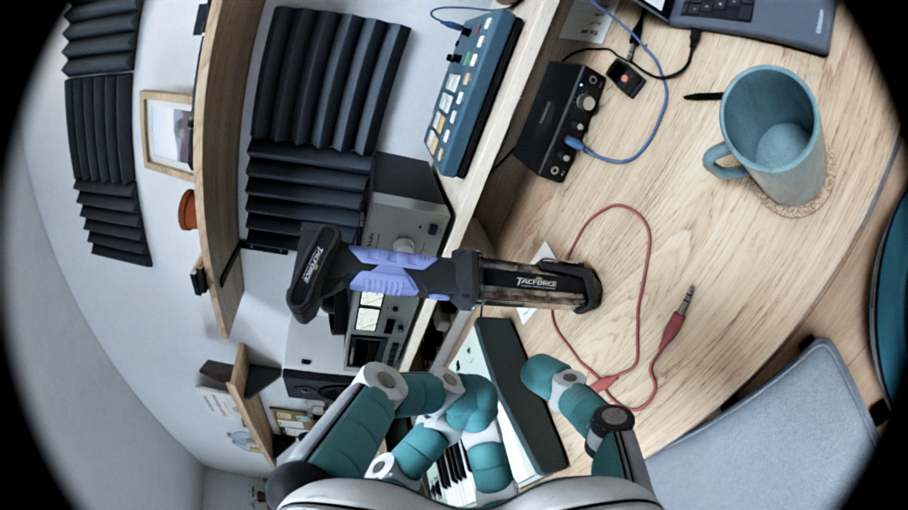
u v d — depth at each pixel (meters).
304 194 0.676
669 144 0.289
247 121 0.560
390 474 0.102
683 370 0.242
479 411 0.123
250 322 0.905
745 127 0.162
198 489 1.542
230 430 1.372
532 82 0.590
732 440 0.309
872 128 0.065
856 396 0.133
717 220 0.230
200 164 0.414
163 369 0.955
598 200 0.398
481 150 0.425
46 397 0.329
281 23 0.433
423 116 0.665
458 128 0.410
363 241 0.466
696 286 0.247
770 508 0.185
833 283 0.372
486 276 0.326
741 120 0.157
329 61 0.525
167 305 0.775
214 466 1.827
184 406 1.158
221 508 1.590
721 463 0.310
